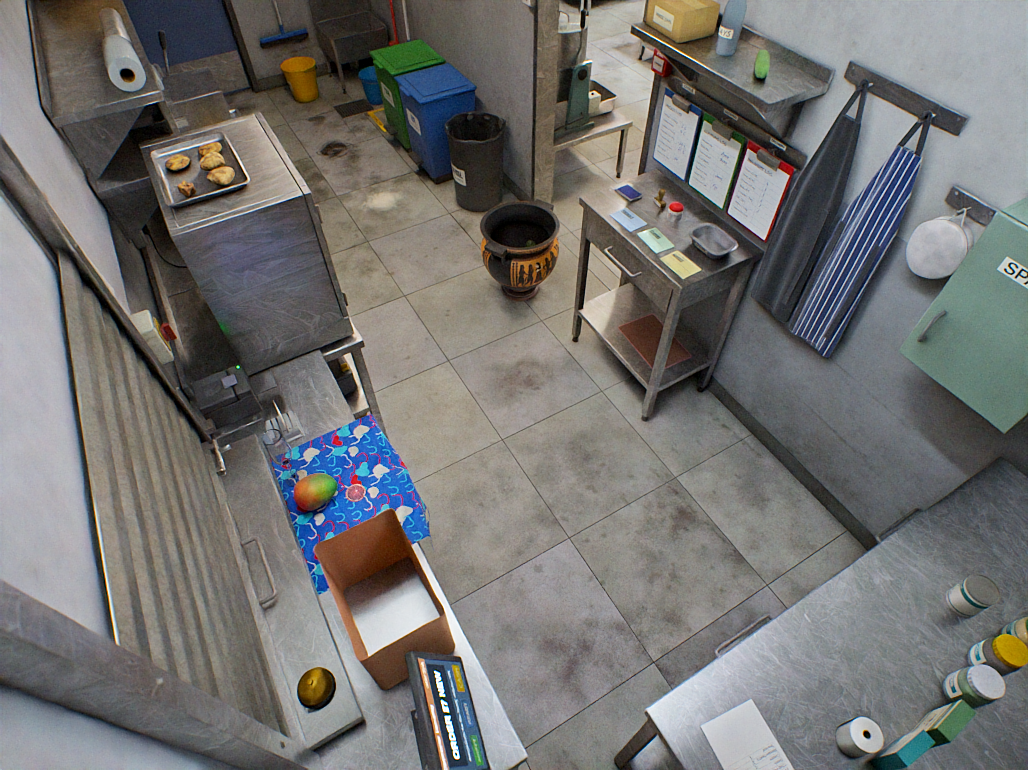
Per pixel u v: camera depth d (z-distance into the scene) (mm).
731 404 3003
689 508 2708
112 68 1788
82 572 772
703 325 2949
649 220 2536
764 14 1989
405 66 4074
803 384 2519
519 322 3440
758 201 2292
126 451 1052
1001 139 1542
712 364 2939
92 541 840
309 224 1801
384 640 1495
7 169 1100
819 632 1543
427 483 2801
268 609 1490
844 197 2007
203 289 1768
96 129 1914
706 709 1436
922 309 1923
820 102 1944
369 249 3858
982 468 1957
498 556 2578
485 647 2347
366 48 4989
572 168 4410
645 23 2179
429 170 4221
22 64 1743
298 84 4941
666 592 2473
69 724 602
